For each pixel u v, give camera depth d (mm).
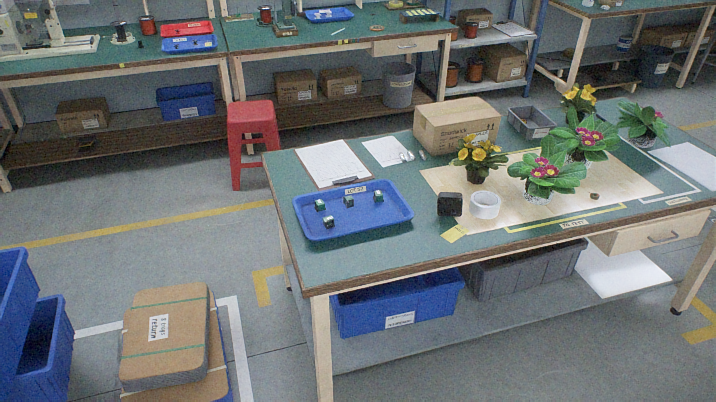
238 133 2935
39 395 1711
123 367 1794
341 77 3847
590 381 2061
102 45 3075
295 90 3771
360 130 3760
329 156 2032
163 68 2986
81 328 2280
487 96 4231
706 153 2055
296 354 2167
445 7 3562
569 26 4498
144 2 3247
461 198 1670
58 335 1769
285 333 2257
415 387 2039
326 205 1774
